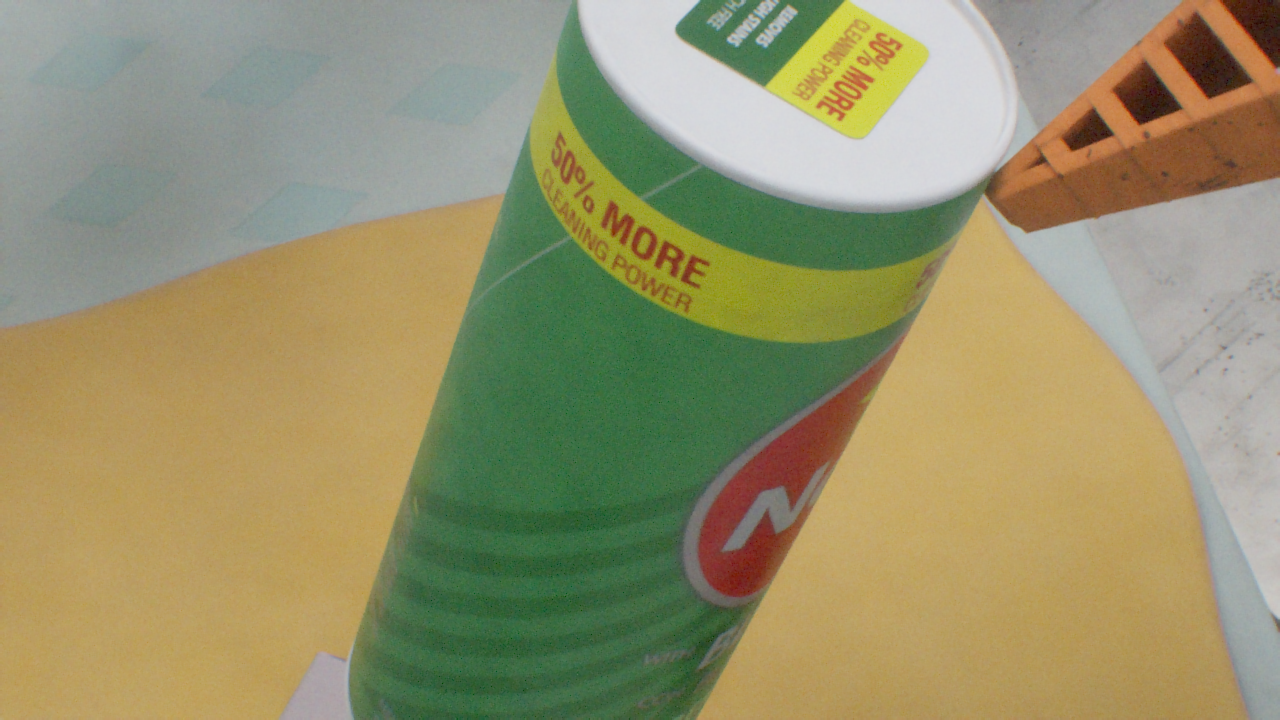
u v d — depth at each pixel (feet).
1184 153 1.092
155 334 2.252
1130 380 2.086
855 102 1.106
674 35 1.103
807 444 1.198
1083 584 1.983
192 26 2.484
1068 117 1.116
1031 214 1.141
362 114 2.382
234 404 2.196
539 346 1.177
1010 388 2.102
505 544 1.268
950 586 1.999
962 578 2.002
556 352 1.168
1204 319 2.873
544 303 1.161
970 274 2.177
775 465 1.199
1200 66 1.116
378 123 2.372
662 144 1.056
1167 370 2.838
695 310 1.107
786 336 1.116
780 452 1.191
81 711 2.030
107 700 2.033
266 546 2.104
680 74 1.086
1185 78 1.080
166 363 2.232
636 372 1.145
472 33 2.426
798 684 1.965
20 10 2.534
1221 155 1.092
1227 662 1.916
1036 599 1.982
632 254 1.102
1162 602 1.963
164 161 2.380
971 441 2.077
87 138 2.412
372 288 2.252
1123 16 3.164
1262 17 1.106
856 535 2.038
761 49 1.112
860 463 2.079
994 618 1.977
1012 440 2.072
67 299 2.294
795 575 2.024
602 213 1.102
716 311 1.104
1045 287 2.157
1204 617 1.947
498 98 2.371
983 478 2.054
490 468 1.249
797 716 1.948
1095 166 1.103
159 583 2.095
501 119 2.355
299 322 2.240
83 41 2.492
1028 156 1.125
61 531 2.139
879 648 1.974
